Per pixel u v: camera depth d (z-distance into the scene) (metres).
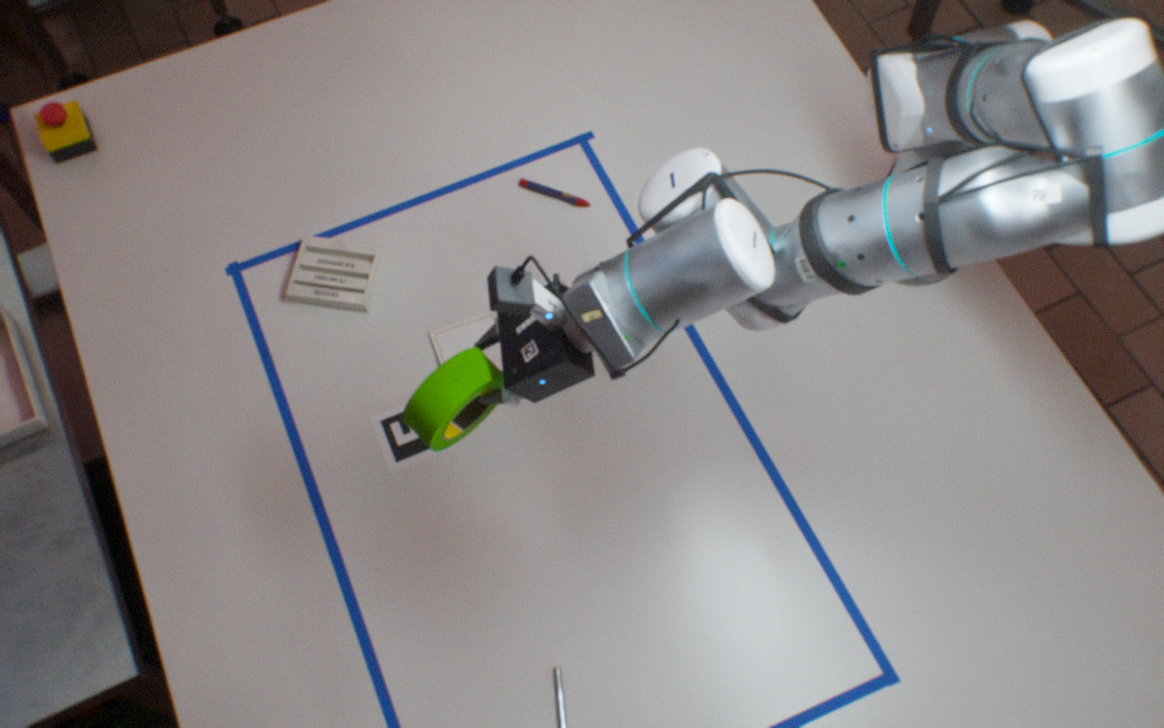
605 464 1.610
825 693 1.464
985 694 1.457
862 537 1.551
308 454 1.634
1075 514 1.554
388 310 1.733
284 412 1.665
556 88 1.905
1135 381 2.573
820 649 1.488
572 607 1.524
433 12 1.986
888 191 1.130
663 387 1.659
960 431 1.612
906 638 1.490
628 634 1.505
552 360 1.206
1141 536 1.538
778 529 1.560
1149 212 1.014
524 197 1.813
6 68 3.092
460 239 1.783
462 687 1.484
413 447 1.632
